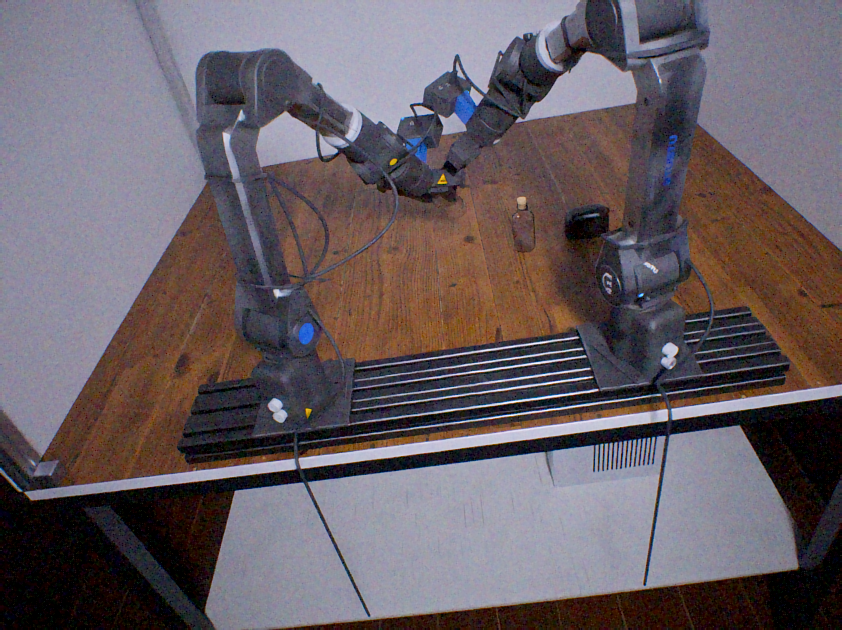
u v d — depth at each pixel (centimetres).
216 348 100.3
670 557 116.3
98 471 82.1
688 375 71.7
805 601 110.2
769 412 76.4
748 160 117.9
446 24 142.5
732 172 118.1
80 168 105.7
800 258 93.0
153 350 103.0
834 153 90.6
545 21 142.6
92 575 162.3
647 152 56.9
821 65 90.2
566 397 73.8
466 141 86.1
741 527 118.5
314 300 106.8
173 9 138.6
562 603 135.7
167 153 140.8
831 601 125.3
